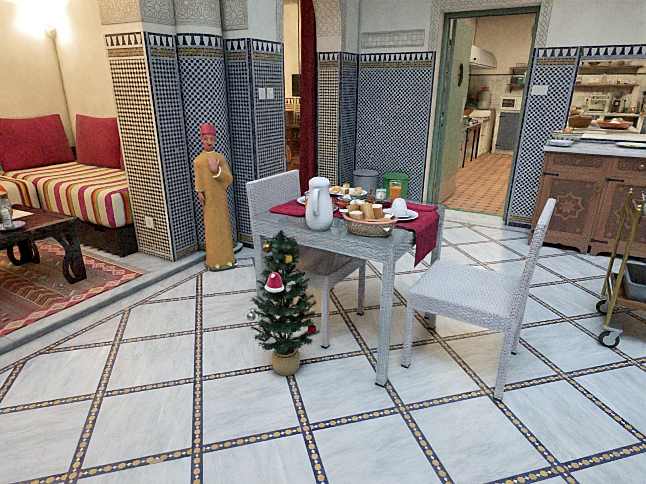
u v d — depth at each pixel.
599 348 2.357
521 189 4.247
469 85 9.454
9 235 2.551
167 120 3.055
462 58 4.813
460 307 1.917
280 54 3.475
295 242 1.903
